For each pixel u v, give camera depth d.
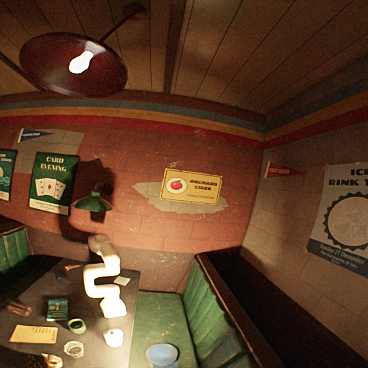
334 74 0.471
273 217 0.992
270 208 1.052
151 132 1.162
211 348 0.375
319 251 0.546
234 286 1.103
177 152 1.189
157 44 0.561
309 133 0.764
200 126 1.209
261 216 1.132
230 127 1.241
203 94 1.127
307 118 0.770
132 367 0.275
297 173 0.852
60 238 1.073
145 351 0.412
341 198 0.522
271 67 0.623
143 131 1.154
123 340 0.370
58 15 0.235
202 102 1.209
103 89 0.443
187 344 0.505
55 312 0.421
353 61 0.315
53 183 1.052
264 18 0.274
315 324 0.306
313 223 0.651
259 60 0.589
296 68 0.558
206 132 1.215
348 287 0.306
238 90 0.976
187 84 1.000
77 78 0.382
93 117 1.098
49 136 1.048
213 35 0.455
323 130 0.653
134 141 1.147
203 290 0.784
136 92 1.136
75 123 1.078
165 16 0.339
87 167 1.104
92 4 0.219
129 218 1.151
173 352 0.392
